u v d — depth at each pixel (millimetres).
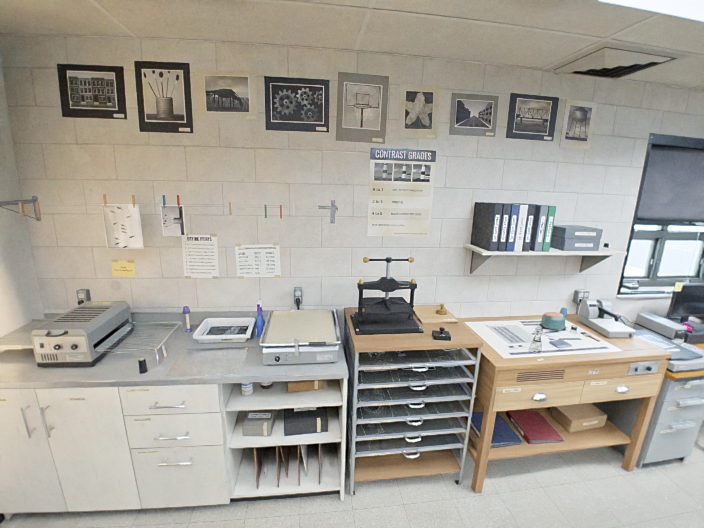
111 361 1657
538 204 2146
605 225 2362
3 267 1714
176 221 1822
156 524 1701
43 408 1453
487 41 1685
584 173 2245
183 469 1663
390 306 1922
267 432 1797
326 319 1981
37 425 1508
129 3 1375
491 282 2350
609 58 1757
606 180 2279
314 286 2190
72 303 2014
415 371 1920
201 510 1796
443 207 2174
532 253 2038
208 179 1949
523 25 1494
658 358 1880
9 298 1751
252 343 1910
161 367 1626
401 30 1606
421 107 2004
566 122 2141
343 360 1756
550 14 1381
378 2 1358
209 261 2062
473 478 1971
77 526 1655
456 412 1905
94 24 1561
